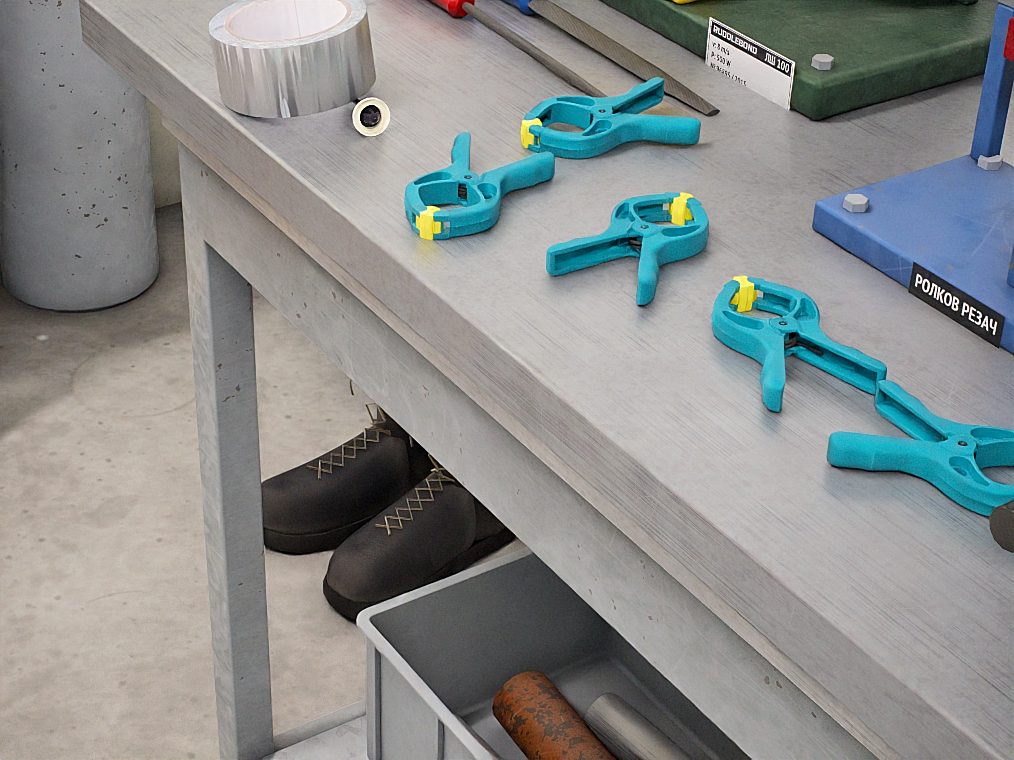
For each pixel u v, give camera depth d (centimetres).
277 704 207.4
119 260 272.6
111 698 207.4
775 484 91.0
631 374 98.8
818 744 93.2
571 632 187.0
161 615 219.4
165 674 210.9
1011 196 113.0
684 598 100.0
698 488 90.5
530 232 111.6
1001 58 112.7
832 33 130.8
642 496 93.0
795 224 113.4
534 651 185.1
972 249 107.2
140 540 231.0
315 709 206.9
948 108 128.1
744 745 99.0
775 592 85.6
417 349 113.0
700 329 102.8
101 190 265.3
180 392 258.7
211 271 148.6
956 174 115.2
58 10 249.4
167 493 239.3
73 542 230.3
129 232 271.9
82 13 141.1
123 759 199.6
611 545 104.9
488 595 177.4
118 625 217.7
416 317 108.4
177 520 234.6
